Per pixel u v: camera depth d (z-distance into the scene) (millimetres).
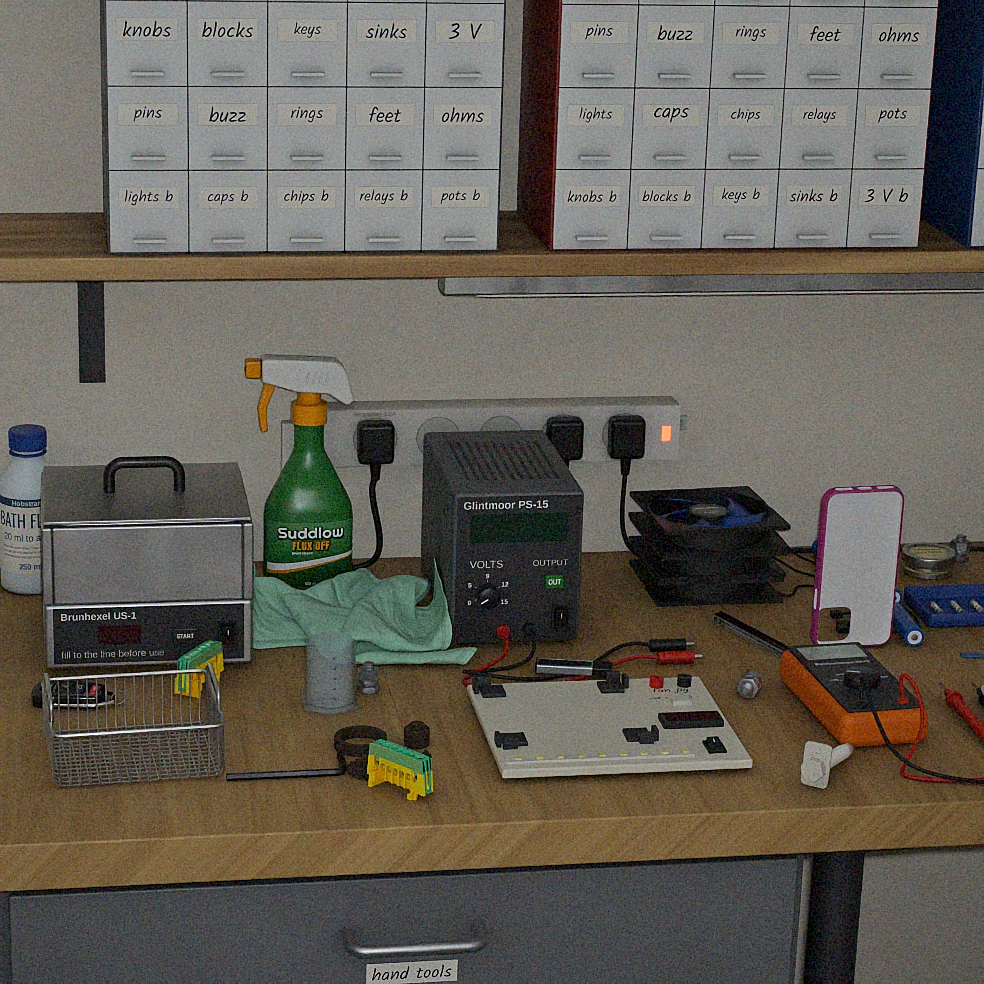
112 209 2108
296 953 1898
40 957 1864
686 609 2321
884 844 1937
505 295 2192
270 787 1924
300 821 1869
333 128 2117
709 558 2319
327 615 2225
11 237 2175
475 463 2249
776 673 2177
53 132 2259
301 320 2351
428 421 2364
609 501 2458
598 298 2391
